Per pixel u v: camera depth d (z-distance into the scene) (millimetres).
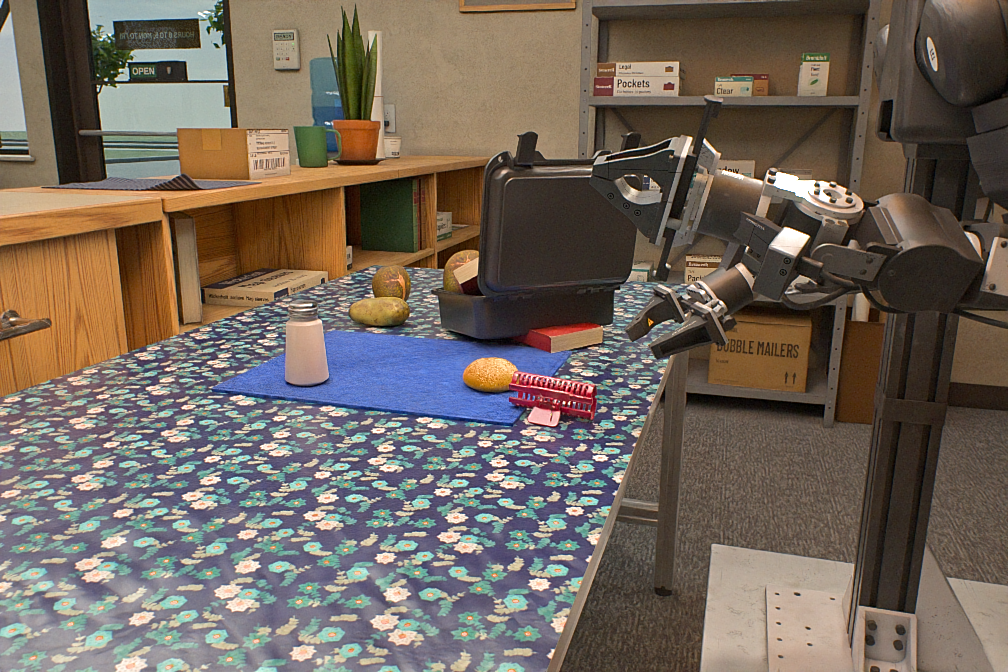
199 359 1205
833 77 3149
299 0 3642
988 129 675
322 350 1072
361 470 823
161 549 667
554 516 729
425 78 3574
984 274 658
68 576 626
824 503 2446
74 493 766
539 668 524
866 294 696
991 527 2307
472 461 847
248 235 2303
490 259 1176
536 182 1153
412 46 3556
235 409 995
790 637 1004
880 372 929
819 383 3203
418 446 885
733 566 1185
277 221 2268
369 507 743
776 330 3068
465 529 704
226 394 1050
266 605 591
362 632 560
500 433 925
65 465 829
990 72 646
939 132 772
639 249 3503
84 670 519
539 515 731
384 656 535
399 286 1496
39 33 4034
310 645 546
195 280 1791
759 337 3094
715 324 910
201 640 550
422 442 897
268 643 547
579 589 619
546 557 660
